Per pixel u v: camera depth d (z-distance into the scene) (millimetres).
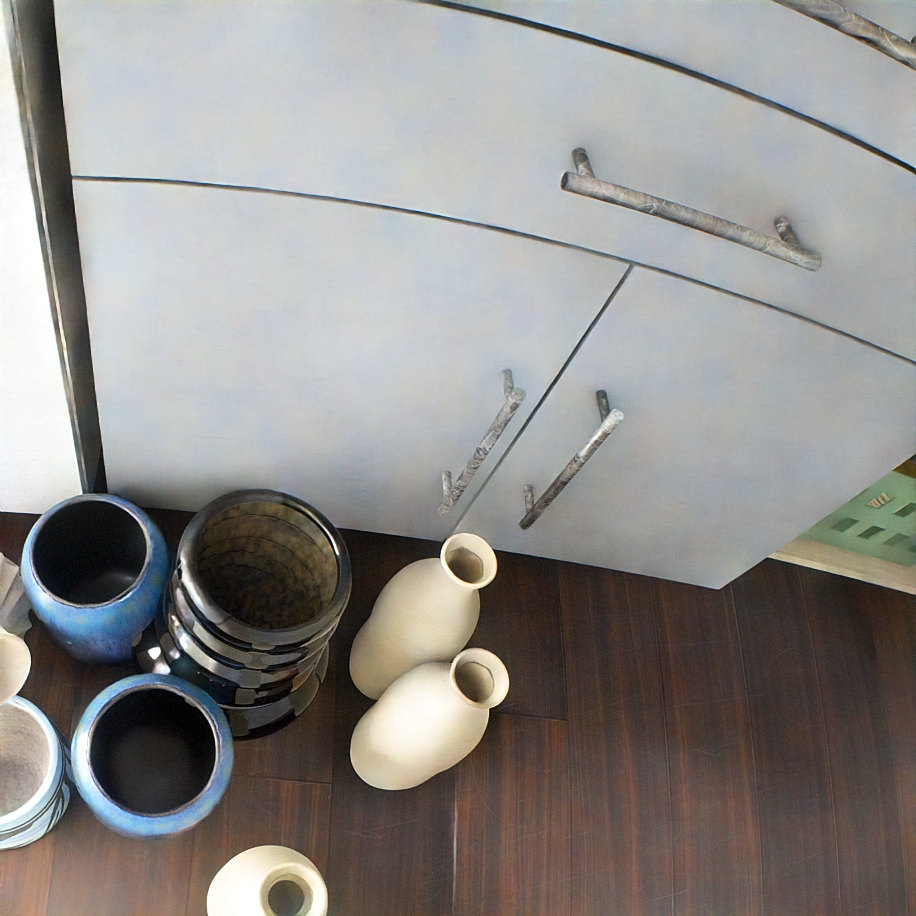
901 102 261
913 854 879
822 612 980
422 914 847
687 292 449
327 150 399
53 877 846
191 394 656
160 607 739
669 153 349
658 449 629
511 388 563
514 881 859
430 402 627
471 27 305
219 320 562
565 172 354
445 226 443
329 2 305
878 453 551
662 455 636
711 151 338
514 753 902
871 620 982
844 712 936
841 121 288
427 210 433
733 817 887
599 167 372
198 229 474
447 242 456
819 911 855
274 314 549
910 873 871
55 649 919
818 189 336
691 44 279
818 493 632
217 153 411
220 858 858
